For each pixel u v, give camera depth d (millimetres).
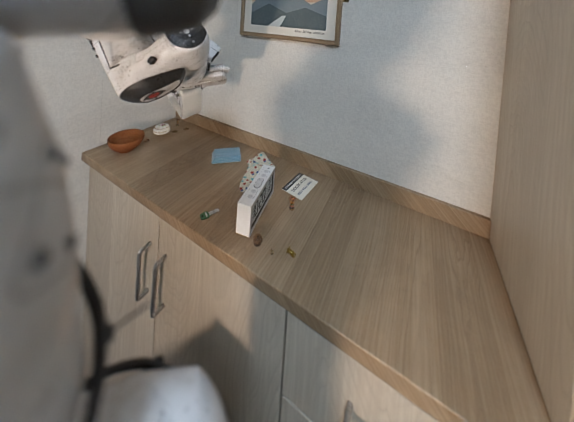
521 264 458
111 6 95
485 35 649
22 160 63
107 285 808
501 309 474
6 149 59
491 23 643
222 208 675
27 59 748
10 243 58
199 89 672
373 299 477
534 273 413
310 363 456
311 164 871
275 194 741
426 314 458
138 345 721
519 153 503
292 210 683
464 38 671
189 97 652
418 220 677
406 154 738
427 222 673
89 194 872
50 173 74
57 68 813
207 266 587
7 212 58
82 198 903
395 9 756
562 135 368
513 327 446
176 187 743
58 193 78
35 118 71
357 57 811
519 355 408
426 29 715
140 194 709
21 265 61
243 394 532
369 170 790
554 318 352
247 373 527
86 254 880
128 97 407
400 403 383
